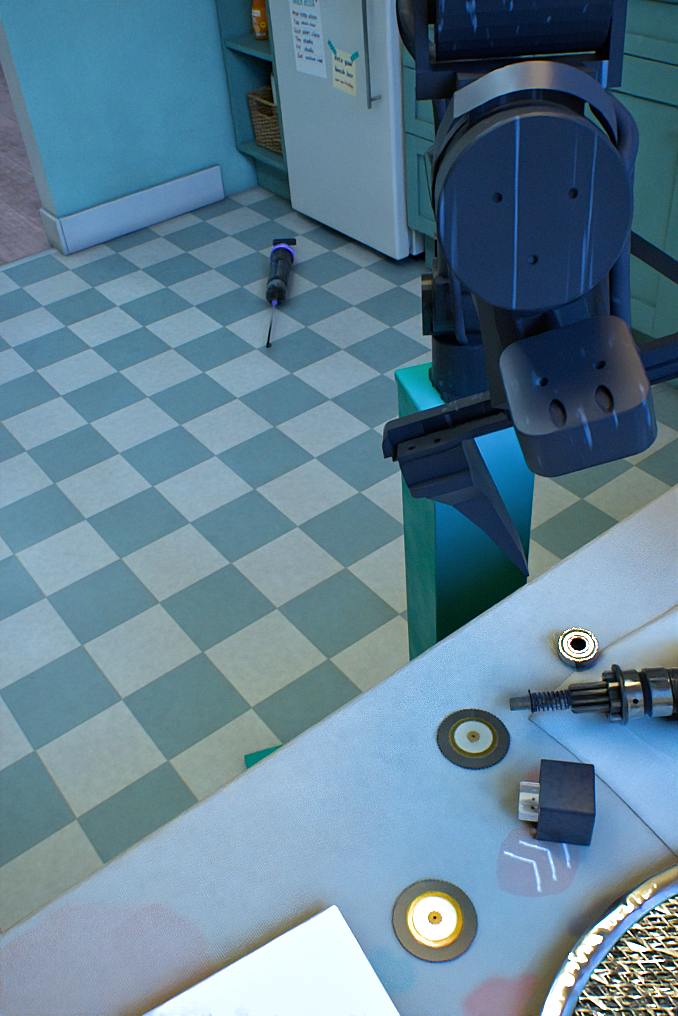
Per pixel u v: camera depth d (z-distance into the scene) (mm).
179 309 2734
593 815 429
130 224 3152
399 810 470
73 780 1541
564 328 341
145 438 2257
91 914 441
